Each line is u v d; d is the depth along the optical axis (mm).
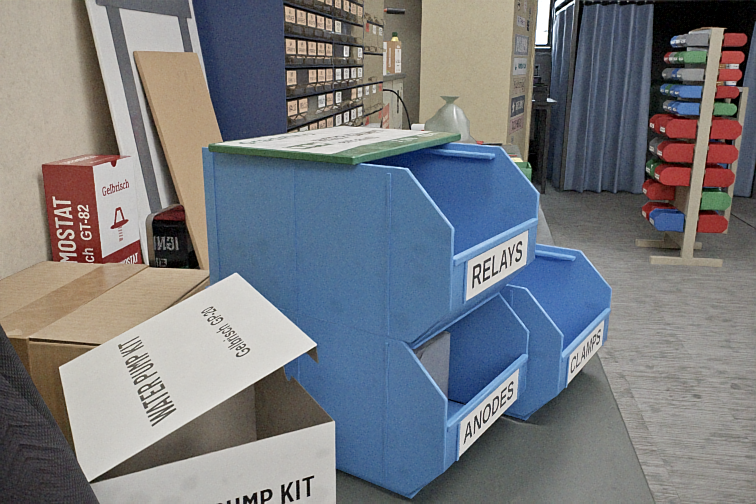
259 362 378
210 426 521
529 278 734
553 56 7167
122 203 791
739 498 1856
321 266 493
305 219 491
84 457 351
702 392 2455
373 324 478
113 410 384
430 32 4090
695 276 3801
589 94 5965
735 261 4098
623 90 5937
